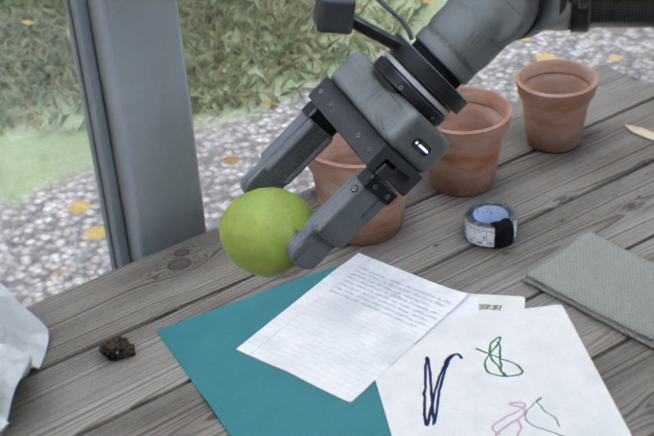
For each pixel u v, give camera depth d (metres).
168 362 1.352
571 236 1.503
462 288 1.431
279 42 3.746
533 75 1.668
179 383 1.323
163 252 1.518
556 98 1.593
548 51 3.686
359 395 1.291
